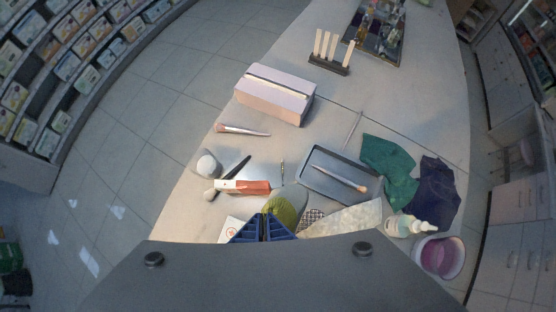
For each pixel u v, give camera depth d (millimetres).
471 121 1596
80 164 1522
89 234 1273
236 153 544
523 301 435
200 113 1661
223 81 1778
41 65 1068
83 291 1060
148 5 1919
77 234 1263
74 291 1042
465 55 2006
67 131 1472
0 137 775
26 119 966
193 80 1802
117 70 1854
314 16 765
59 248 1187
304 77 632
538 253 495
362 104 592
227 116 586
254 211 489
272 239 96
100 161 1528
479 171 1396
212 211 490
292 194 195
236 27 2086
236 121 579
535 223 614
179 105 1702
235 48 1942
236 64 1852
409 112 582
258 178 518
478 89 1770
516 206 862
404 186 492
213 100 1704
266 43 1954
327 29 729
